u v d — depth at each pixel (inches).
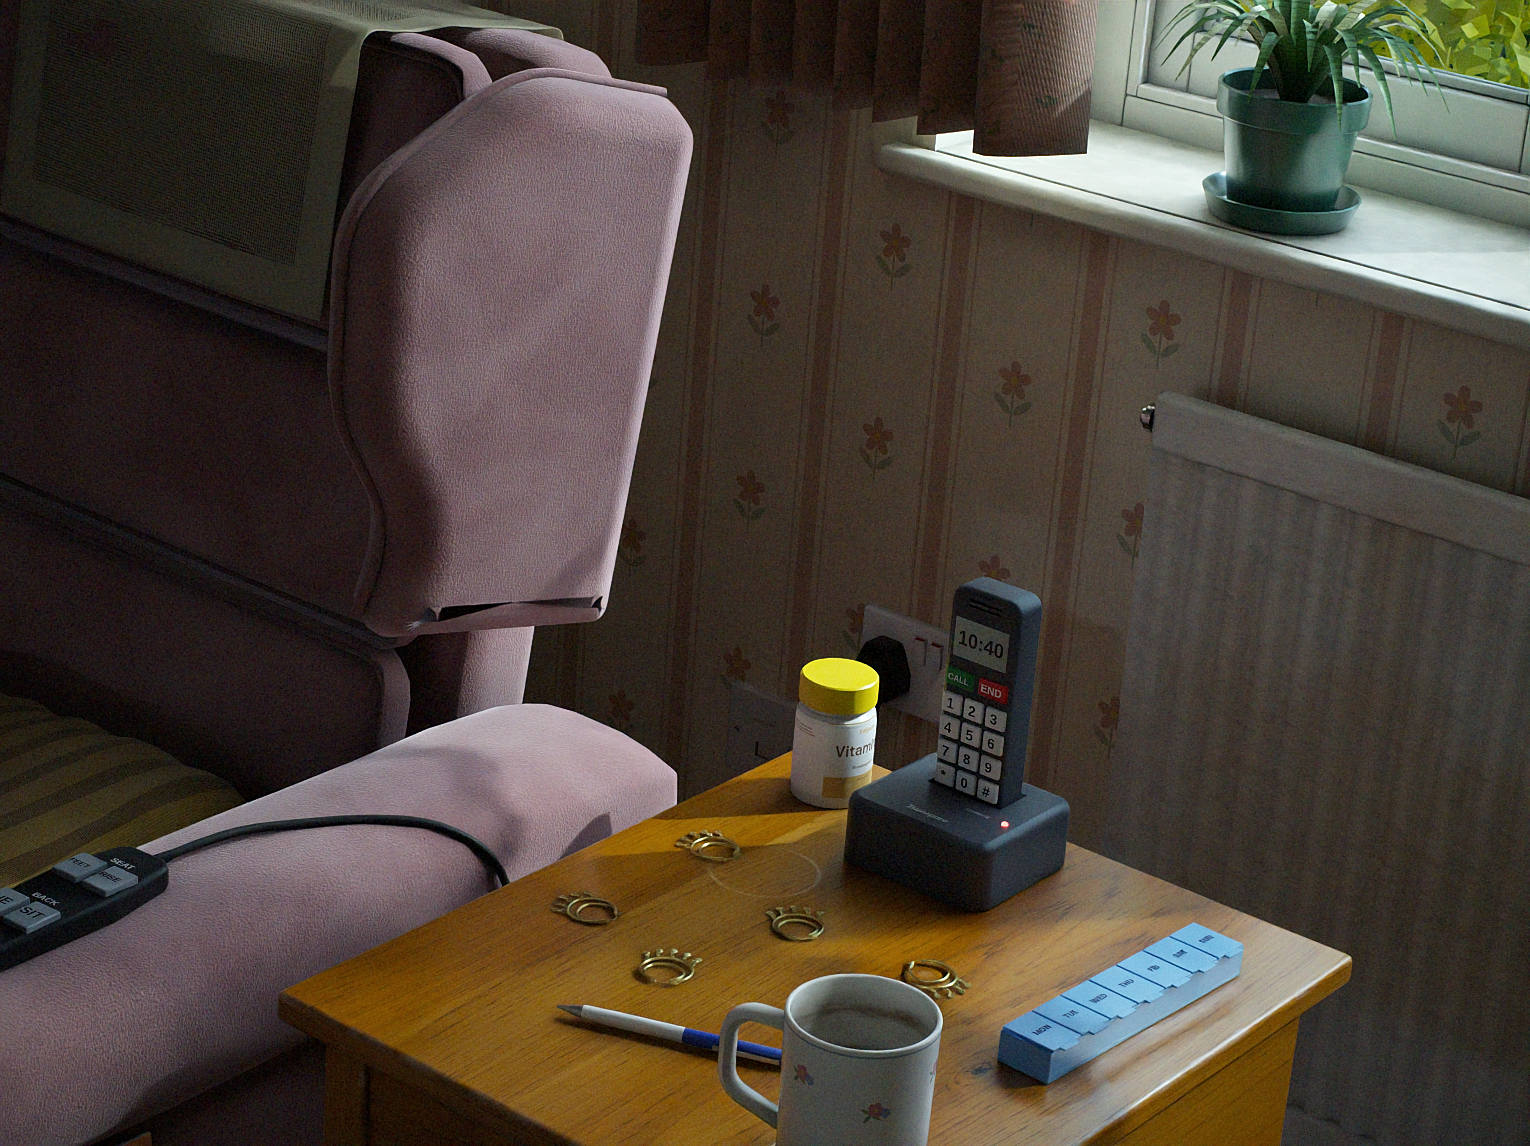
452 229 79.54
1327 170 100.61
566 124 80.99
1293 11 101.94
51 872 75.63
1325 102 101.95
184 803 87.31
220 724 90.34
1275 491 100.03
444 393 81.06
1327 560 99.26
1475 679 97.14
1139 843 106.48
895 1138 66.81
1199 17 110.29
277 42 85.45
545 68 81.60
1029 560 109.20
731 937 77.93
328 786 82.22
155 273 91.03
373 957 75.80
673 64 108.43
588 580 86.41
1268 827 103.25
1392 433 99.41
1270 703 101.93
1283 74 100.47
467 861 81.26
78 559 94.02
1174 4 110.47
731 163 112.91
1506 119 103.98
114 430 92.49
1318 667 100.60
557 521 84.98
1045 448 107.64
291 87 85.33
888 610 113.39
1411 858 100.29
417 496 81.96
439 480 81.93
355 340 79.88
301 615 89.37
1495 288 97.17
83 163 90.60
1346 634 99.45
